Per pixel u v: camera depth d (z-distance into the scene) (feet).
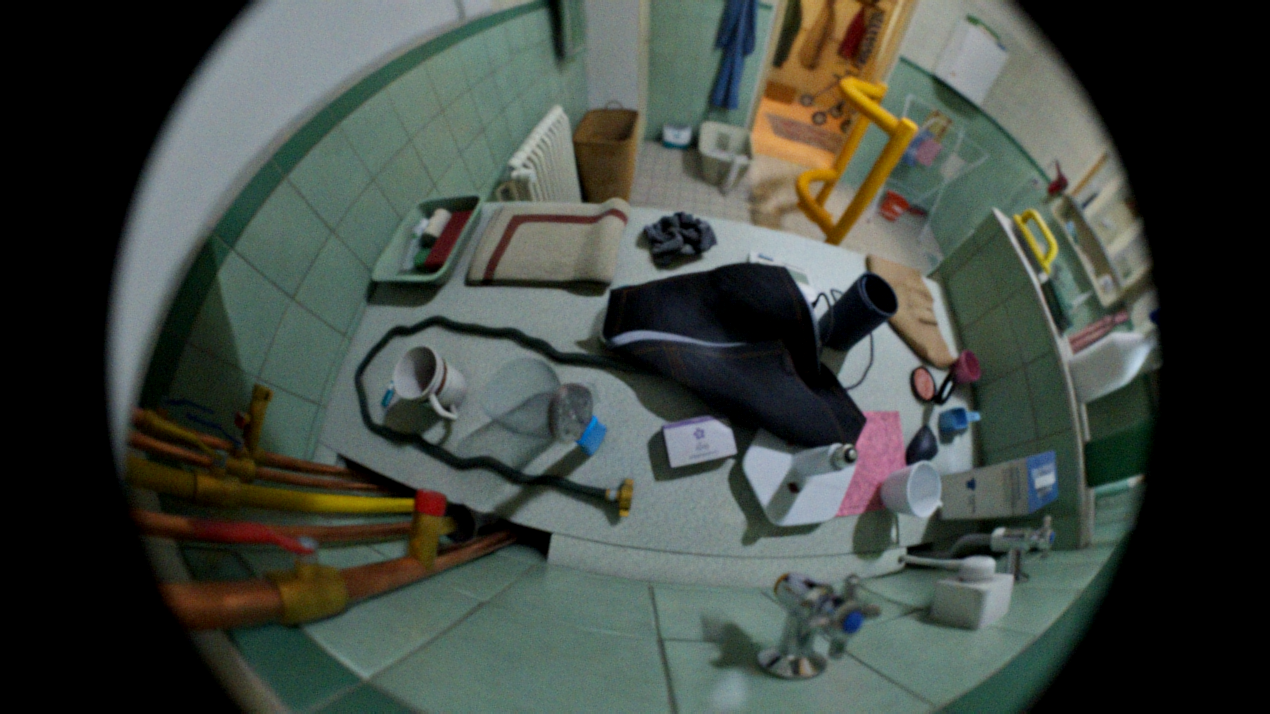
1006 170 3.153
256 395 0.672
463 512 0.906
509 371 1.536
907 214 6.635
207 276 0.517
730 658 0.536
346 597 0.317
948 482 1.165
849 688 0.323
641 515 1.282
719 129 6.363
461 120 2.117
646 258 1.811
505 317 1.657
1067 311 0.703
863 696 0.281
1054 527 0.526
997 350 1.264
